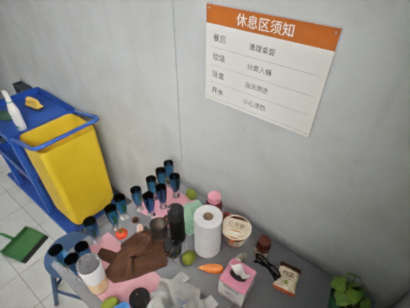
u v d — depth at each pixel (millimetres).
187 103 1288
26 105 2092
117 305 1033
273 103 992
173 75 1251
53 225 2288
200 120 1291
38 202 2265
